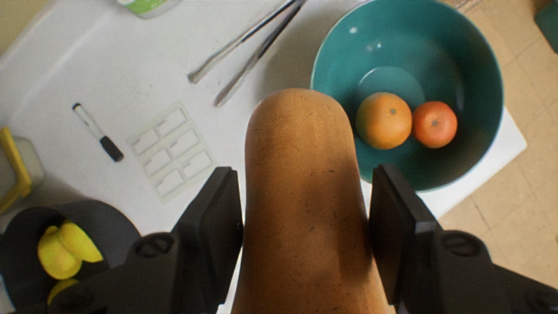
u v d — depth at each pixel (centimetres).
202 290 7.1
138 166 47.5
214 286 7.9
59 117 48.6
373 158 40.3
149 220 47.8
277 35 43.8
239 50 44.9
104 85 47.4
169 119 46.3
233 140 45.7
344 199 10.2
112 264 37.6
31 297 43.0
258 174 11.1
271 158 10.9
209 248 7.4
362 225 10.2
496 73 31.6
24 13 36.1
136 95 46.9
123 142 47.5
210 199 8.1
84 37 46.9
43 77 47.8
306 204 9.7
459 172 33.1
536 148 124.9
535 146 124.9
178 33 45.6
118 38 46.7
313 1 43.4
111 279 6.2
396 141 36.8
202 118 46.0
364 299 8.5
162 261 6.0
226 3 44.7
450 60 37.5
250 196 11.1
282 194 10.1
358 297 8.4
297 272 8.7
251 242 10.0
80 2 40.1
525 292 5.1
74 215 38.3
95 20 45.7
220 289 8.0
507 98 125.2
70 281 45.7
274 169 10.7
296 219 9.5
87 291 5.7
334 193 10.1
